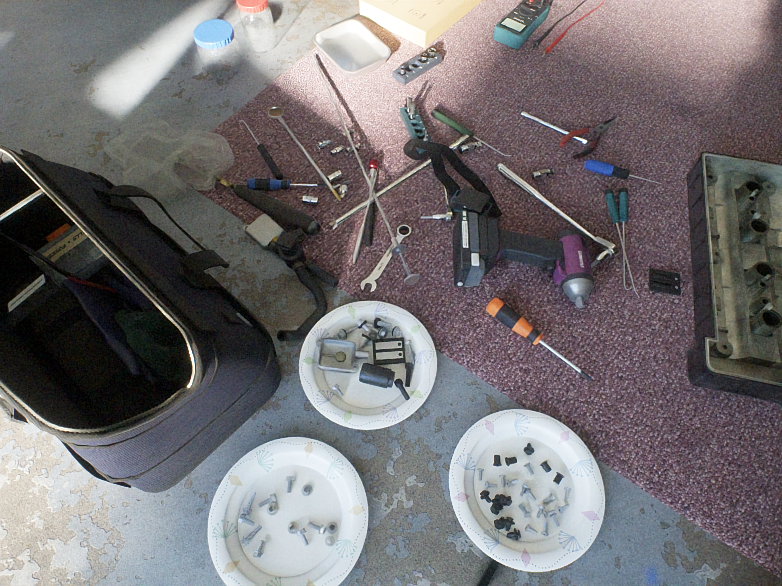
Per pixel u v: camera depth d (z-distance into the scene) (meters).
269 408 0.830
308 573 0.712
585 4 1.351
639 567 0.723
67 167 0.861
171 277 0.742
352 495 0.751
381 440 0.806
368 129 1.126
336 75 1.211
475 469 0.784
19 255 0.942
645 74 1.219
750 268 0.904
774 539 0.736
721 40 1.282
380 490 0.770
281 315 0.911
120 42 1.273
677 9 1.343
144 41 1.276
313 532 0.741
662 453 0.794
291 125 1.131
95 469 0.669
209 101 1.173
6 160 0.814
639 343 0.883
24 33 1.288
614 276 0.948
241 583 0.695
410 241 0.983
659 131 1.128
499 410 0.830
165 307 0.653
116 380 0.763
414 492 0.769
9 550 0.729
